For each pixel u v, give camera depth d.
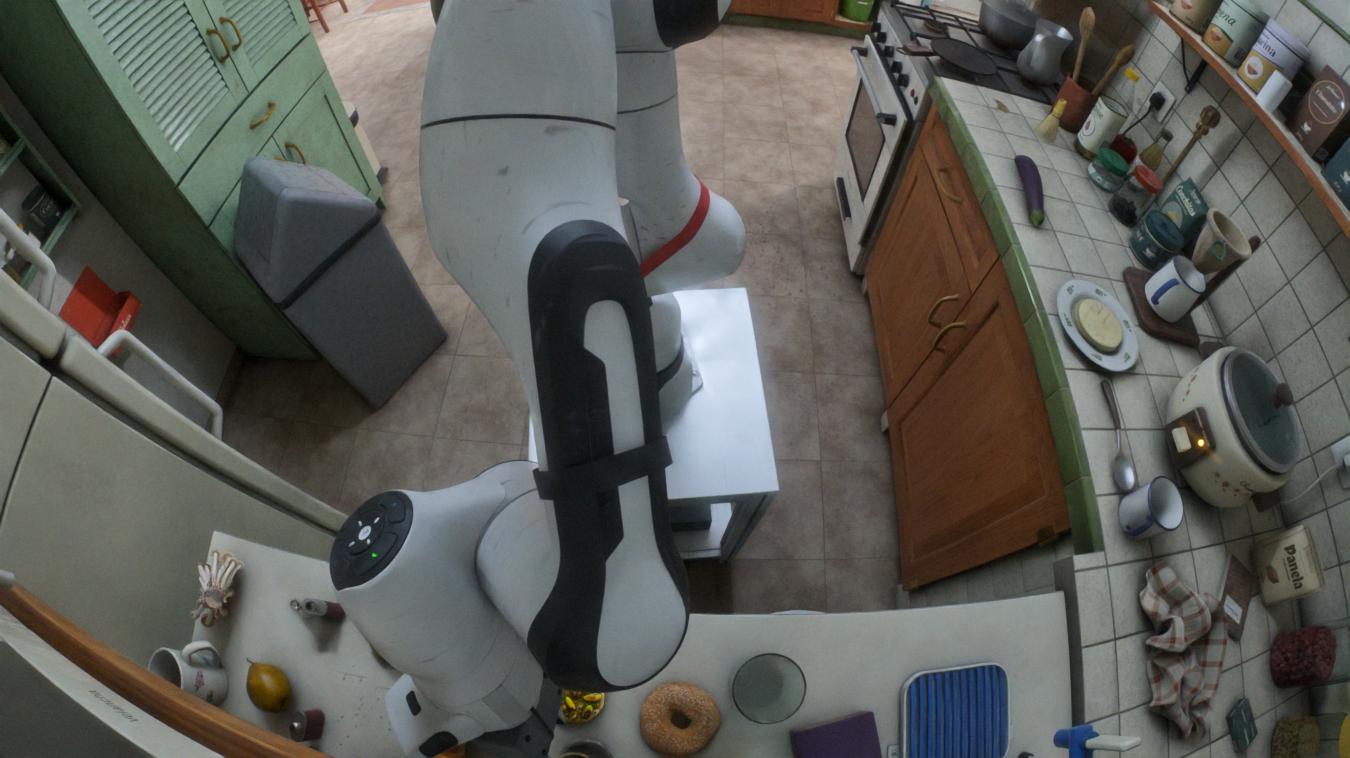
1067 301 0.791
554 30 0.218
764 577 1.434
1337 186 0.424
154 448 0.539
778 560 1.458
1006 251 0.895
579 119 0.244
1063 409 0.713
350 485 1.502
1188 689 0.449
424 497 0.290
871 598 1.403
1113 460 0.663
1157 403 0.715
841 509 1.535
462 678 0.285
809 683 0.545
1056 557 0.731
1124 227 0.935
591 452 0.234
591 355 0.230
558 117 0.237
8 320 0.284
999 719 0.507
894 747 0.500
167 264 1.193
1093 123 0.975
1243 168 0.697
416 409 1.646
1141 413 0.705
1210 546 0.586
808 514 1.526
